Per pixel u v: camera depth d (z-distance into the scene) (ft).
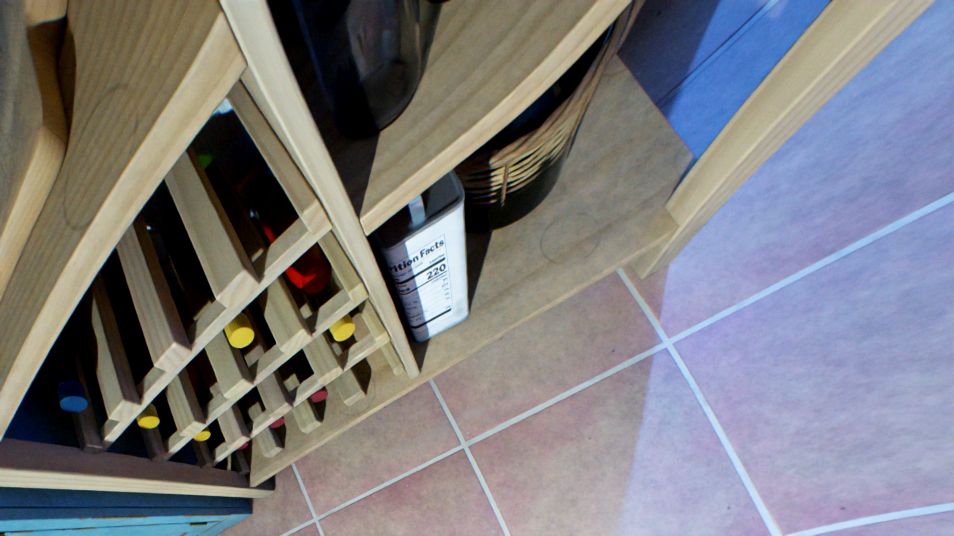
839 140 1.158
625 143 1.197
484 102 0.602
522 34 0.560
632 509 1.573
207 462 2.012
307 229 0.853
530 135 0.997
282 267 0.939
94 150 0.557
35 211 0.672
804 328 1.193
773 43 1.223
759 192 1.230
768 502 1.275
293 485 2.645
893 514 1.131
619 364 1.545
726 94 1.266
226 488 2.218
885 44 0.810
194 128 0.486
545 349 1.721
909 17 0.781
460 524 2.043
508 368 1.830
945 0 1.107
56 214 0.643
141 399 1.268
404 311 1.501
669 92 1.338
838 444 1.170
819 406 1.186
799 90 0.820
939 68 1.101
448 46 0.625
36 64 0.571
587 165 1.267
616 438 1.587
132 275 1.127
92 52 0.547
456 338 1.656
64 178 0.623
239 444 1.919
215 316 1.042
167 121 0.464
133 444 2.041
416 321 1.549
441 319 1.576
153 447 1.682
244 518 2.898
